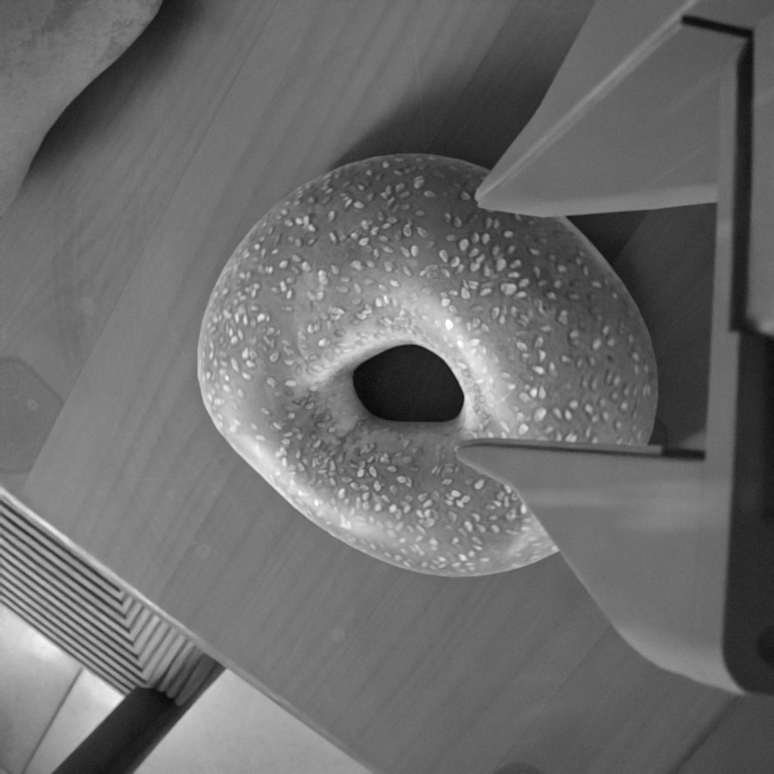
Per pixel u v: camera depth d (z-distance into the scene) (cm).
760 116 10.4
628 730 26.4
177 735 122.0
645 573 11.4
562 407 22.3
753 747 43.1
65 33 24.0
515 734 27.3
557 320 22.1
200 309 27.1
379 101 24.9
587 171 16.5
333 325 23.8
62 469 29.2
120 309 27.7
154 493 28.5
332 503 24.8
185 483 28.2
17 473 29.6
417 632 27.4
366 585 27.5
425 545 24.2
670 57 12.7
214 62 25.7
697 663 10.3
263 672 28.8
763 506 10.2
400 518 24.2
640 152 15.6
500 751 27.5
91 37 24.3
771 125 10.2
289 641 28.4
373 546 24.8
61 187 27.4
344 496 24.6
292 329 24.1
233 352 24.7
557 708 26.8
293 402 24.7
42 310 28.3
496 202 18.3
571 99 14.8
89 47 24.4
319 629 28.1
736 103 10.6
